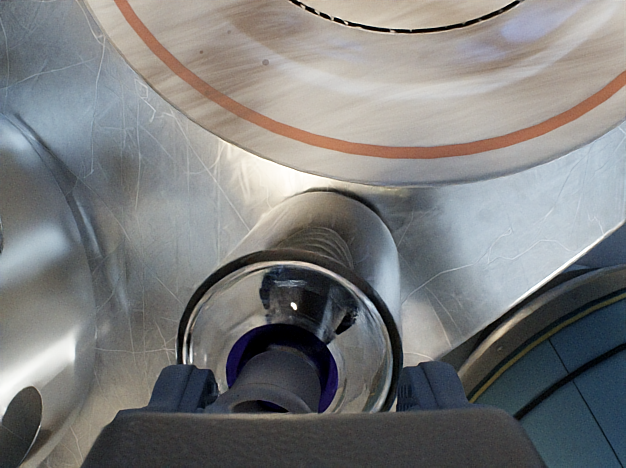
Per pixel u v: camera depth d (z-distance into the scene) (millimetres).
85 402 265
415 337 240
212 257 243
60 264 228
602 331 511
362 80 174
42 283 214
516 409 516
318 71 175
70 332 231
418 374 130
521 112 168
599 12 161
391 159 174
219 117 177
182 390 123
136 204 242
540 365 528
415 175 173
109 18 174
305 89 175
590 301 556
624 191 218
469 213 228
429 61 173
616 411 450
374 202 231
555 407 487
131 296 251
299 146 176
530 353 549
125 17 174
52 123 240
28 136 242
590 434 452
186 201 240
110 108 236
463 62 171
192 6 174
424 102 172
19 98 239
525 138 168
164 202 241
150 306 251
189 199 239
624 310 518
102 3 174
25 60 236
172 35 175
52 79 236
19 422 272
